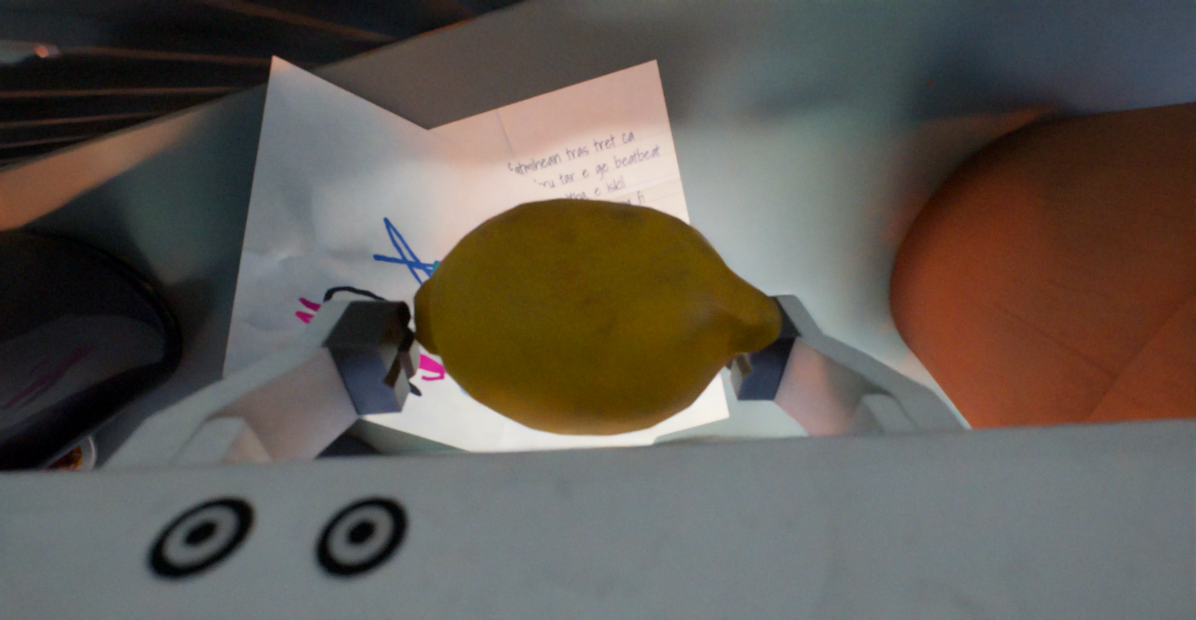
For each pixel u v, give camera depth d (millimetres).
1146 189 125
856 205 210
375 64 169
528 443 255
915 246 206
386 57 168
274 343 216
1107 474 57
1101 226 130
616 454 56
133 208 184
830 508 51
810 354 89
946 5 176
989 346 157
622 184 196
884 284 230
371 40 538
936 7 176
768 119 190
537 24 167
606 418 80
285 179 183
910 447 59
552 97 179
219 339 213
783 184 202
